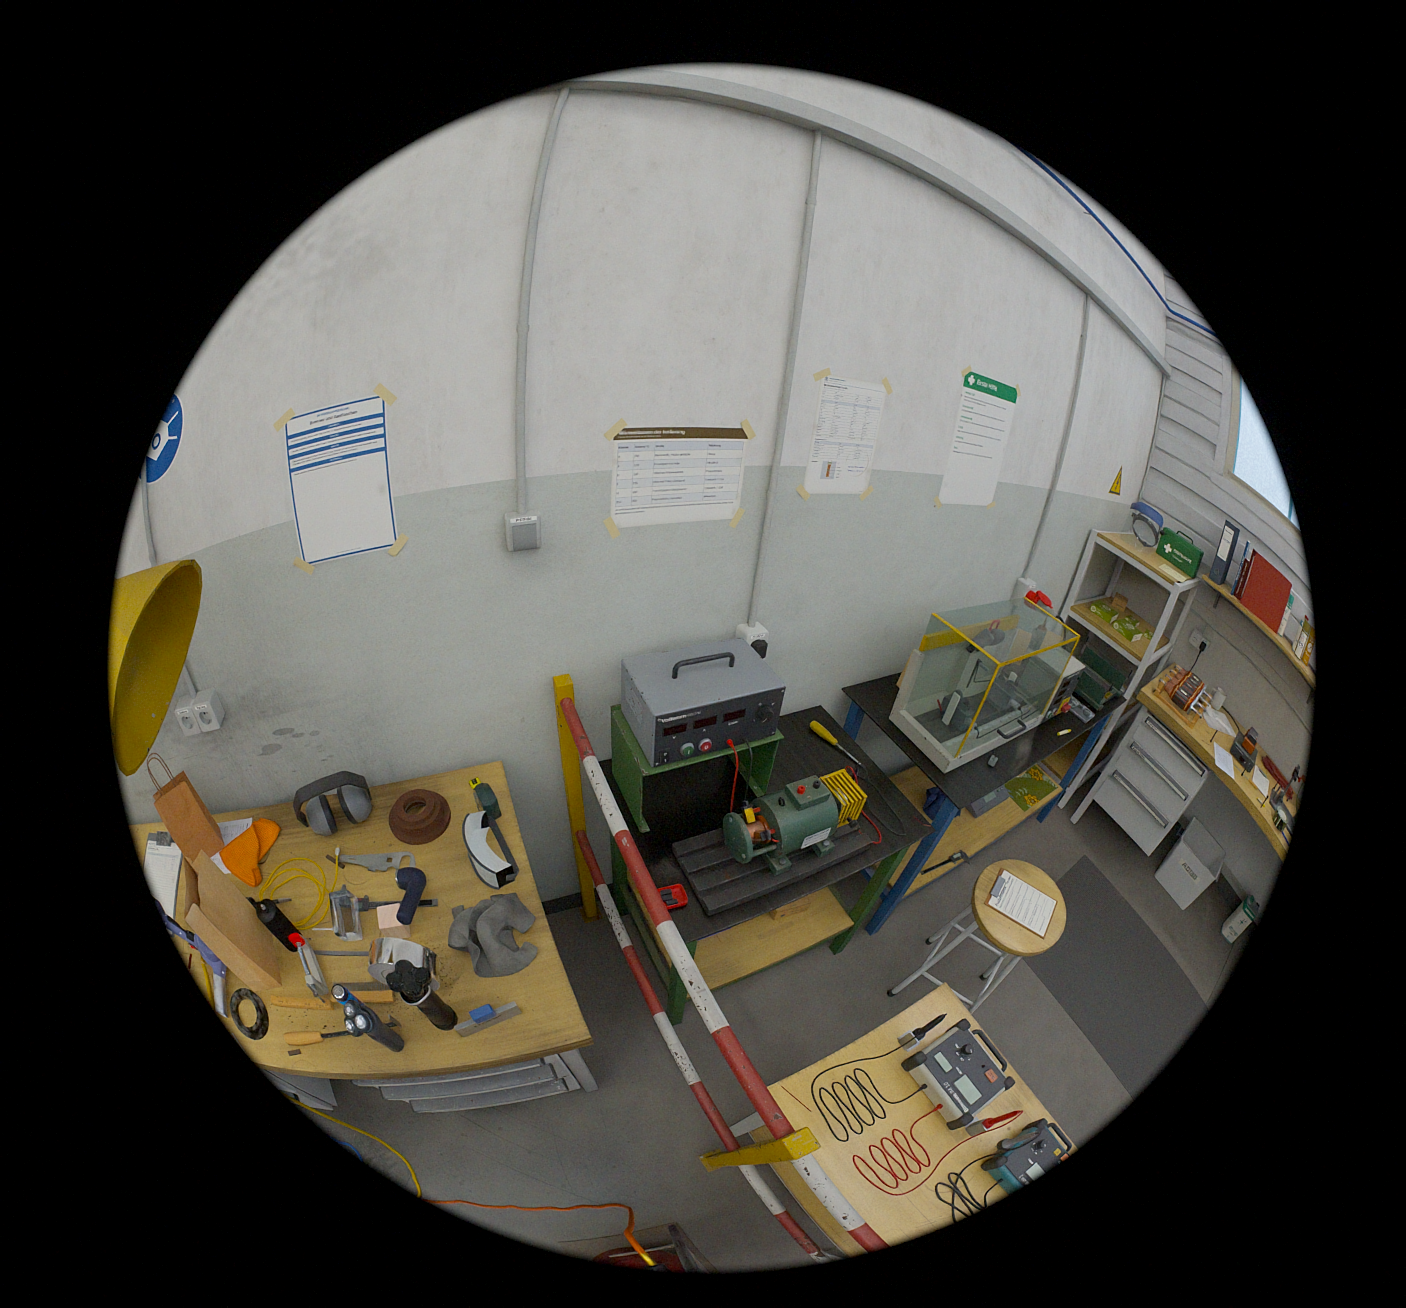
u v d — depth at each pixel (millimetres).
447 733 1145
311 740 969
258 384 543
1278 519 1251
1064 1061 1217
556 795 1415
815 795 1089
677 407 970
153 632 356
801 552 1322
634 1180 959
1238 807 1641
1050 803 2208
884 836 1261
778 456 1107
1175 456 1825
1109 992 1431
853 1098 707
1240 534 1551
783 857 1129
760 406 1043
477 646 1066
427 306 645
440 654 1033
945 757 1379
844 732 1581
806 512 1257
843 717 1821
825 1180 418
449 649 1037
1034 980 1560
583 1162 989
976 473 1446
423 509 856
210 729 758
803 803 1069
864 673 1733
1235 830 1644
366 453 741
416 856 946
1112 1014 1333
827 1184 411
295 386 594
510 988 762
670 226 732
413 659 1007
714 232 769
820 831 1102
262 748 905
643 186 657
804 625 1475
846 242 868
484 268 649
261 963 566
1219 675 1830
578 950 1633
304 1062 488
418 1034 640
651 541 1120
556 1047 689
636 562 1133
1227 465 1518
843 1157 599
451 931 773
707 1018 636
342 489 752
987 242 962
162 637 374
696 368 936
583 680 1244
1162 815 1735
